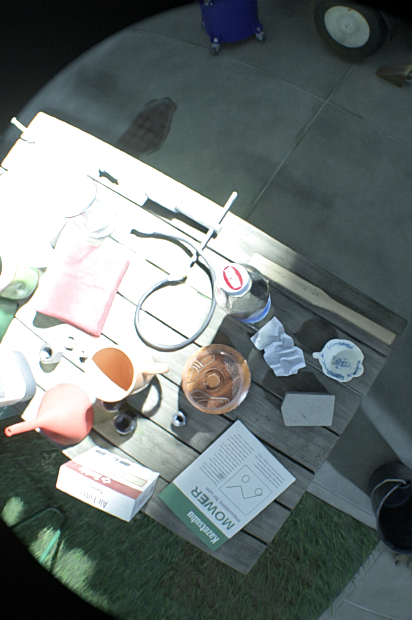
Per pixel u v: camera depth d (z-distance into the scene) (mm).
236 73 1370
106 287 525
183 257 532
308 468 518
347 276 1293
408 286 1287
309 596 1146
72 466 423
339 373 494
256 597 1192
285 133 1342
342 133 1339
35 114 1380
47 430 453
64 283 509
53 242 538
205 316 524
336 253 1300
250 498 499
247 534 499
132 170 545
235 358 471
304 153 1334
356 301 523
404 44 1377
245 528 499
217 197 1324
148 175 544
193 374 464
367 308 522
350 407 511
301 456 506
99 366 450
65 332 526
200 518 497
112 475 445
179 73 1375
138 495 422
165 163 1340
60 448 512
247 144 1340
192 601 1193
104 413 515
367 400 1257
